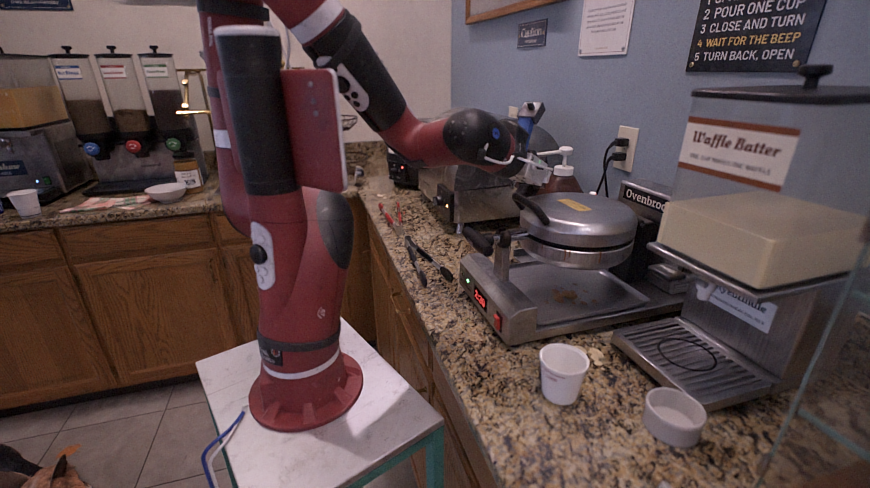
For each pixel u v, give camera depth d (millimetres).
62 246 1551
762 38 752
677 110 946
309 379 692
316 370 694
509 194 1242
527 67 1537
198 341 1829
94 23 1797
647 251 895
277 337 658
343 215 677
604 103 1171
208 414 1805
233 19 682
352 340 911
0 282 1521
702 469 527
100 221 1520
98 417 1799
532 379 683
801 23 691
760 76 767
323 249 647
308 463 629
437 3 2155
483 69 1902
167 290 1706
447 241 1228
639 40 1024
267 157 566
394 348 1482
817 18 669
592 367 708
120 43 1848
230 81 530
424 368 1016
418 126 766
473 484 733
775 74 742
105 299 1657
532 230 787
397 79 2243
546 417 609
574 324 768
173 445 1658
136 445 1661
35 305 1585
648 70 1010
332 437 672
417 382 1107
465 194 1200
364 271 1952
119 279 1639
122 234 1576
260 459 636
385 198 1641
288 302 642
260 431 686
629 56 1062
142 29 1851
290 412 706
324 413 706
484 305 817
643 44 1014
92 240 1555
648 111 1025
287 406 703
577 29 1241
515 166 779
